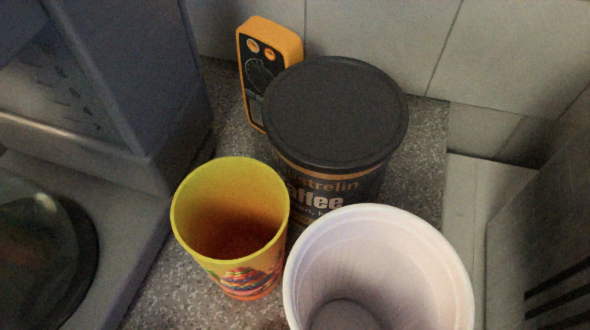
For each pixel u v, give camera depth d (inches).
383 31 16.73
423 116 18.56
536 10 14.31
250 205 13.61
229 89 19.64
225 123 18.50
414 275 10.15
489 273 15.97
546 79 16.55
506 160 21.71
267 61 14.05
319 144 11.59
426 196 16.32
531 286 12.48
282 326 13.71
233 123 18.50
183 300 14.22
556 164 12.61
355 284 12.83
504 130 19.92
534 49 15.58
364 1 15.82
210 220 13.33
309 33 17.84
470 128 20.44
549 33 14.89
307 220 14.60
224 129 18.31
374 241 10.21
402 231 9.39
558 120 18.15
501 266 14.99
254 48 14.08
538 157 20.86
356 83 12.86
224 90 19.61
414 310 10.69
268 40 13.24
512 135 20.06
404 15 15.86
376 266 11.31
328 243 9.92
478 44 16.05
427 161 17.23
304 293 10.66
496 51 16.09
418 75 18.15
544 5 14.09
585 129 11.42
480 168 19.77
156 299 14.25
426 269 9.55
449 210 18.56
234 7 17.75
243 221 14.55
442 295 9.05
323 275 11.52
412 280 10.36
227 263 9.85
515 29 15.11
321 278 11.60
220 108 18.99
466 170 19.71
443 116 18.55
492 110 19.06
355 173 11.71
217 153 17.60
